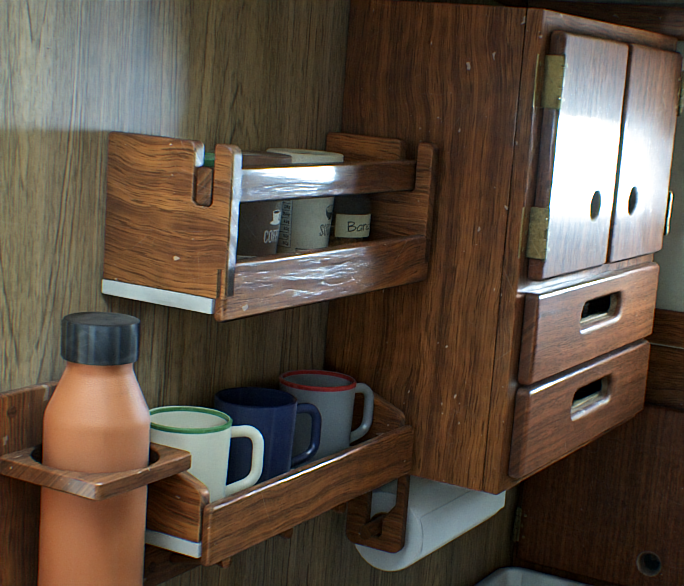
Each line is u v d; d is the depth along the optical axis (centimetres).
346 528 147.2
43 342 105.5
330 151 137.4
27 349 104.0
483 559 192.9
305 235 125.0
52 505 101.3
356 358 142.3
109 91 107.7
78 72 104.3
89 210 107.8
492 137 132.0
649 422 187.8
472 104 132.5
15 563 104.9
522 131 130.4
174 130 115.8
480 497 159.2
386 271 127.3
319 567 150.4
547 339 137.4
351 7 137.6
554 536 196.7
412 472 140.7
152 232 107.1
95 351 99.6
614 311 157.4
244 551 136.1
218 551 109.3
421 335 138.3
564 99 131.4
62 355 101.3
